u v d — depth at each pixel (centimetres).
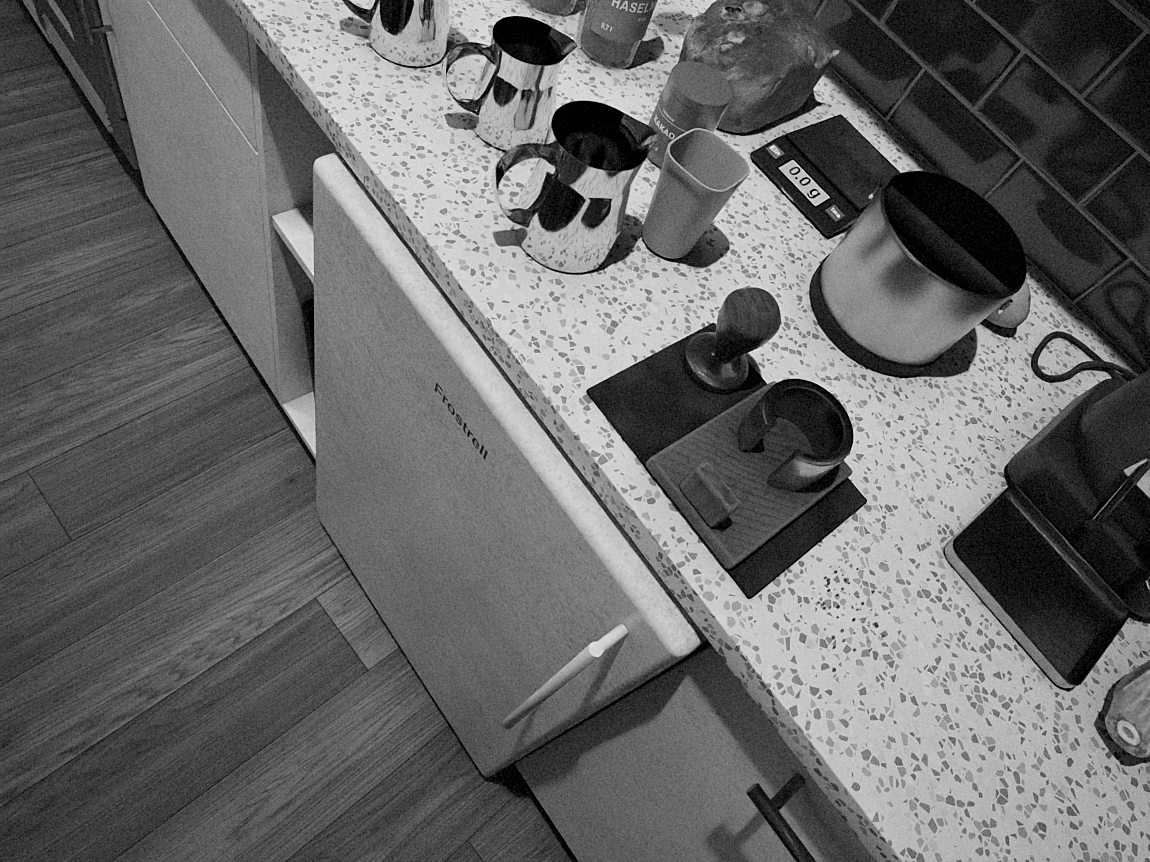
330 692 130.3
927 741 54.7
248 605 133.3
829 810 57.8
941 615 60.3
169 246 163.8
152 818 114.9
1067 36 75.3
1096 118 76.4
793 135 82.4
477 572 84.2
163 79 111.5
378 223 69.2
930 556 62.8
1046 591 64.2
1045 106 79.3
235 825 117.3
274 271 110.1
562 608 70.3
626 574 59.4
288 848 117.8
